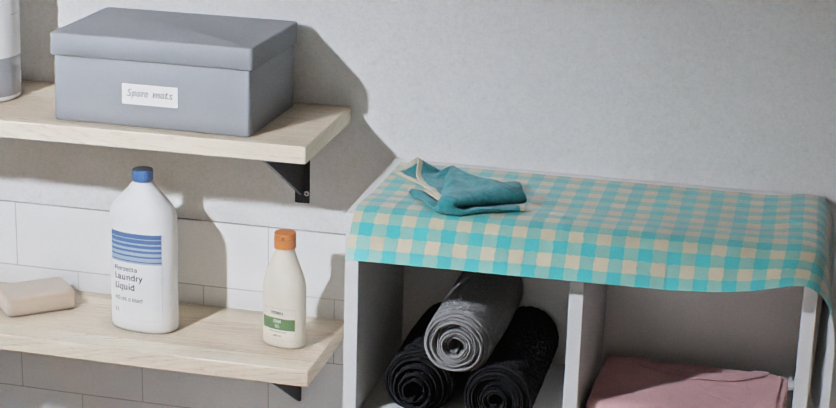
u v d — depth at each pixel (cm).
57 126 248.8
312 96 264.2
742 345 259.6
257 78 245.8
